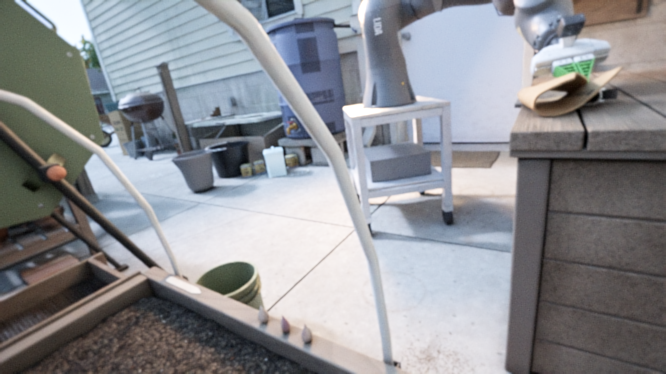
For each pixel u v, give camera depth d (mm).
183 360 516
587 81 644
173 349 540
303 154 2695
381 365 417
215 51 3602
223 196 2217
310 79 2348
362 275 1107
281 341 486
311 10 2765
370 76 1304
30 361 554
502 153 2227
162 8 3841
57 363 548
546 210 540
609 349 558
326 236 1424
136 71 4677
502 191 1610
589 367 590
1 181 649
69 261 1429
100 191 2921
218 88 3799
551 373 637
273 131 2860
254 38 193
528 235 562
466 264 1079
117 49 4744
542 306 599
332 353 447
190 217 1911
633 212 471
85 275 1050
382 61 1247
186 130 3362
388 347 417
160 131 4892
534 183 528
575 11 1820
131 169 3783
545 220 543
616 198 477
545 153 498
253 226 1647
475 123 2509
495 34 2225
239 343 541
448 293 956
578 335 580
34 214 698
